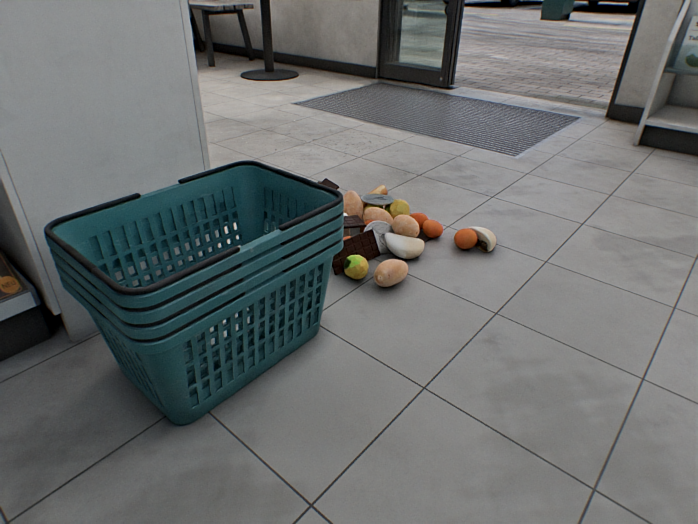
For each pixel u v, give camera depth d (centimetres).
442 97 292.1
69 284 74.2
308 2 355.6
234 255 68.1
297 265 80.1
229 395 84.5
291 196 94.1
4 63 71.9
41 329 95.9
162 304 61.5
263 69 362.1
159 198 87.3
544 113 260.8
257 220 103.5
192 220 94.4
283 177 94.1
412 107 269.5
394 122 242.0
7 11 70.0
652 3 222.0
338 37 349.8
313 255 82.4
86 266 63.7
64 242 69.1
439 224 134.4
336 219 84.0
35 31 73.4
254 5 394.2
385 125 237.1
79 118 82.7
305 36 370.5
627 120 246.5
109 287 60.4
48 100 78.1
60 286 90.7
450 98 289.9
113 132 88.0
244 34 391.3
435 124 239.5
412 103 277.8
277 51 397.2
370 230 125.8
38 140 79.0
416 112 259.9
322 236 82.5
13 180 78.3
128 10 82.5
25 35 72.6
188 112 98.1
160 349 64.2
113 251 83.9
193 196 92.5
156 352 64.2
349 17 336.6
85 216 78.4
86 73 81.0
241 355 81.5
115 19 81.4
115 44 82.8
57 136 81.0
